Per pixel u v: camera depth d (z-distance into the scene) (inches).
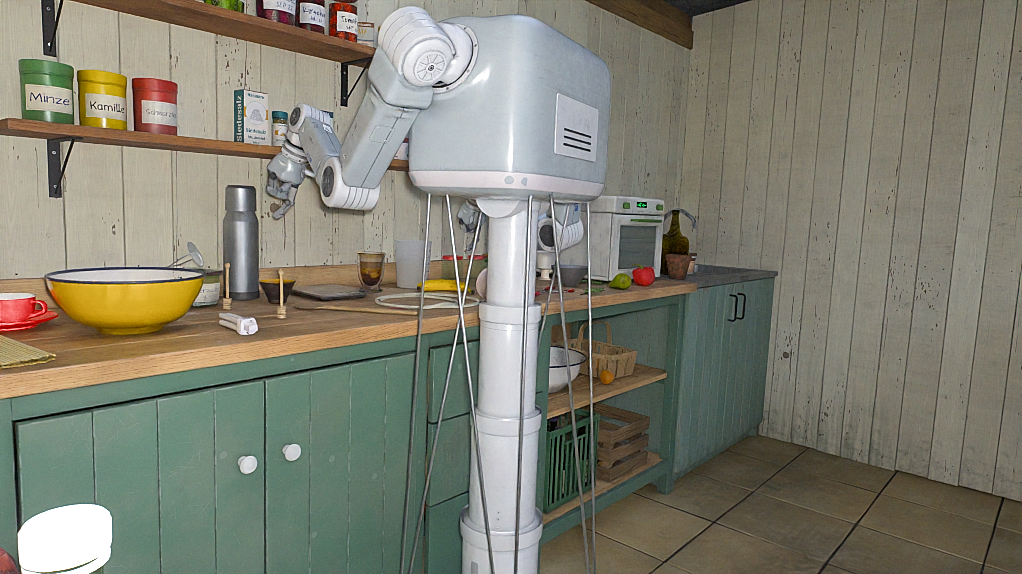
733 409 123.41
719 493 108.11
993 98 107.95
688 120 143.86
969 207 110.98
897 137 117.45
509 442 49.69
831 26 123.60
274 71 71.64
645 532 93.78
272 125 69.61
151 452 44.10
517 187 41.85
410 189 87.80
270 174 55.75
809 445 130.74
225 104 68.00
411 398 61.34
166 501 45.20
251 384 49.05
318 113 55.13
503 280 49.17
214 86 66.96
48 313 51.55
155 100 57.74
